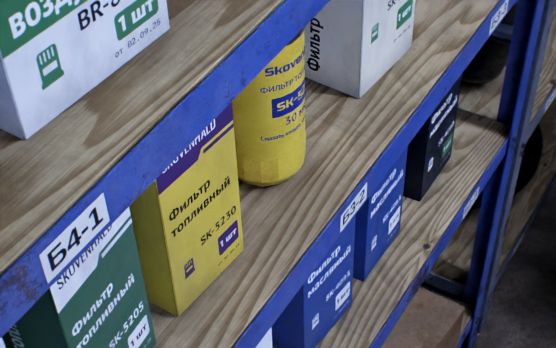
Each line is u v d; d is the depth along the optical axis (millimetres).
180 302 956
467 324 2101
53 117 666
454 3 1327
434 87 1207
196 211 906
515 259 2396
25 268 588
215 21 743
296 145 1055
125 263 830
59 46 642
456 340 1835
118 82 694
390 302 1469
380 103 1185
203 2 761
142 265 939
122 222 802
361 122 1162
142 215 876
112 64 696
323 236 1045
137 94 684
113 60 695
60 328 768
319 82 1214
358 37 1127
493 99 1911
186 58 711
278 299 996
